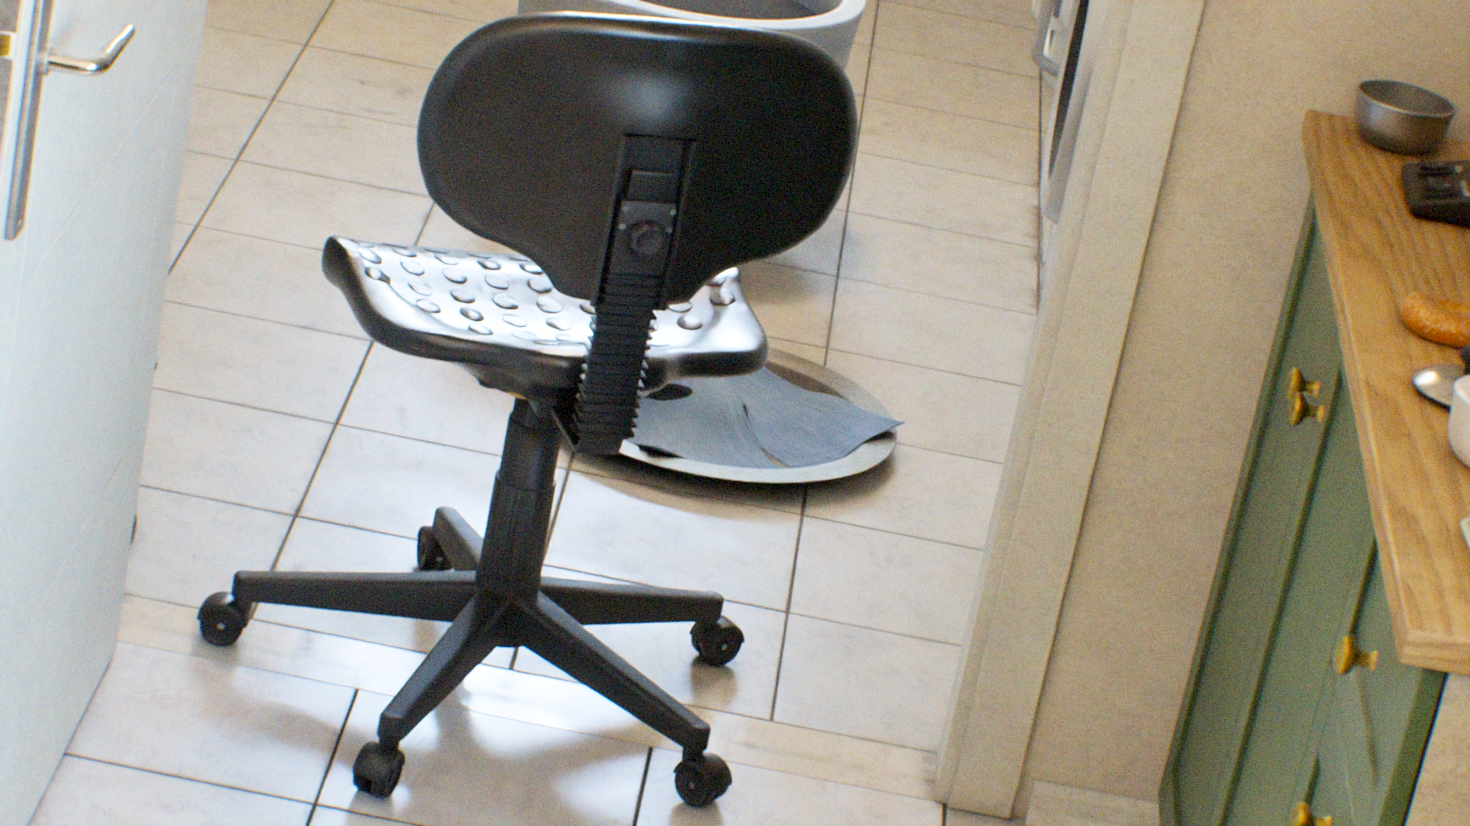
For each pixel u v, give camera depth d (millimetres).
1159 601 4401
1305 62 4164
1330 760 3326
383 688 4522
